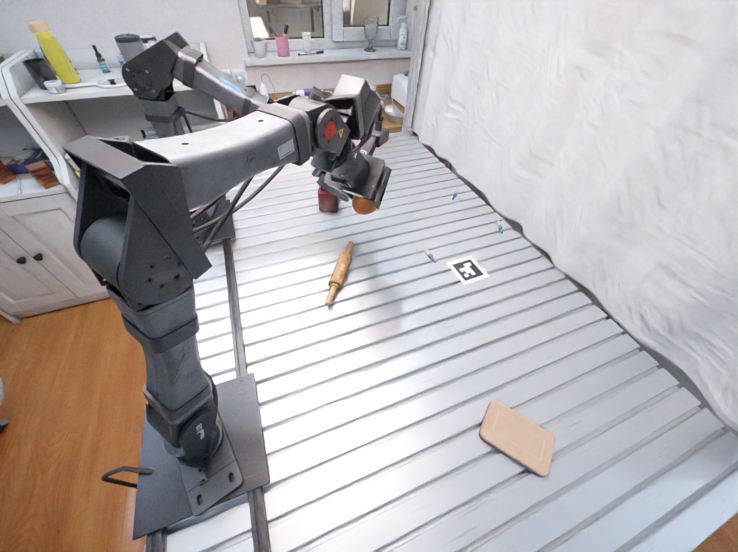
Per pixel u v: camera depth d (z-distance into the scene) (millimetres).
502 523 454
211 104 1600
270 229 894
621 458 530
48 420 1323
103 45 1309
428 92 1190
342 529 451
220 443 476
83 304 1743
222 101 607
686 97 509
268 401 568
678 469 511
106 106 1442
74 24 1234
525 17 761
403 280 779
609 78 620
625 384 624
